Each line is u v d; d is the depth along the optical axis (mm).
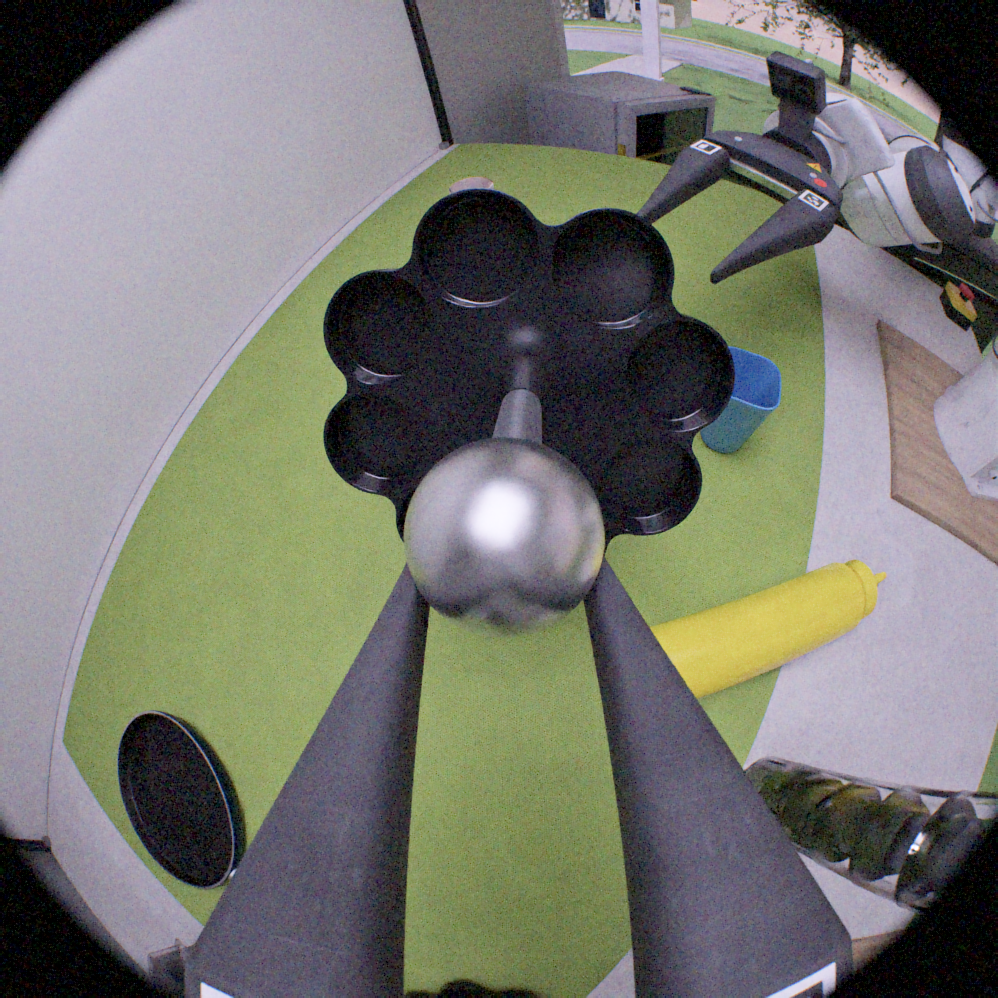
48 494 373
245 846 313
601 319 165
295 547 445
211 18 194
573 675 356
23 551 339
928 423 366
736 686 326
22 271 219
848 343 447
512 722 347
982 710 220
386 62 532
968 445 305
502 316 157
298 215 608
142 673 409
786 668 322
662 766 55
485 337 161
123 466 495
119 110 206
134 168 295
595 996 205
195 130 339
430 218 143
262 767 352
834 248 532
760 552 369
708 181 235
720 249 543
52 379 333
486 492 75
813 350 449
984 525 296
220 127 372
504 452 80
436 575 77
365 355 181
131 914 241
